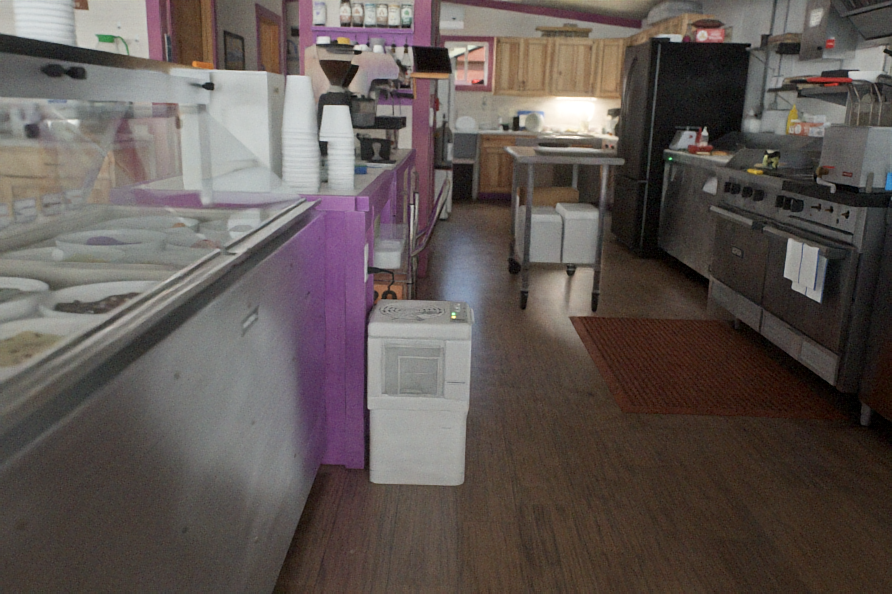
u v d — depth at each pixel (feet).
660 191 21.239
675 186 19.728
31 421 2.507
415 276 10.601
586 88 34.424
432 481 8.226
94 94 5.110
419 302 8.628
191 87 6.987
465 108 35.704
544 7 34.608
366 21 16.850
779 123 18.763
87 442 2.745
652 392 11.145
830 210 10.274
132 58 5.697
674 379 11.669
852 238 9.719
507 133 33.892
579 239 15.353
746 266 12.918
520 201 17.425
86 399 2.701
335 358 8.369
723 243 14.014
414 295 10.661
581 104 35.598
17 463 2.267
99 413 2.832
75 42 5.334
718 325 14.773
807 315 10.720
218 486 4.368
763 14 21.223
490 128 35.595
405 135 17.687
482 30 34.908
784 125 18.778
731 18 23.627
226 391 4.465
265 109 7.866
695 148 18.374
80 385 2.830
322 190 8.341
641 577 6.727
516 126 34.451
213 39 20.841
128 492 3.118
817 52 16.589
